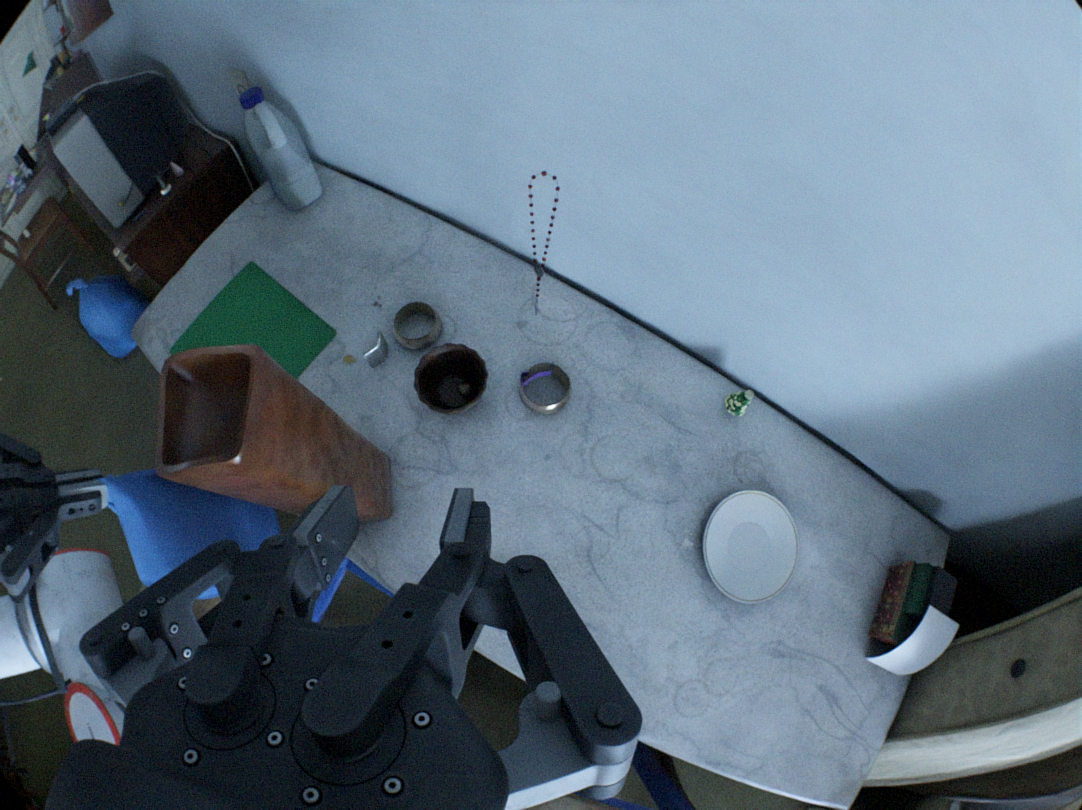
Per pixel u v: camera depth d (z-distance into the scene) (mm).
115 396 1319
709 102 327
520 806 58
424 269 668
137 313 1345
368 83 512
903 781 645
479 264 678
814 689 484
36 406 1234
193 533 243
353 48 458
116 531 1136
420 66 448
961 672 399
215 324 604
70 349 1363
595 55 342
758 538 554
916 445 507
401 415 580
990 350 320
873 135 259
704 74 306
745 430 614
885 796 990
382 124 583
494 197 613
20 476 121
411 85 484
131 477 210
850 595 535
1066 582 416
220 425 256
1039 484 368
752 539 553
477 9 344
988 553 554
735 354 611
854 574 547
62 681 186
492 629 495
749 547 548
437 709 66
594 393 615
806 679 489
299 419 299
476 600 107
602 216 533
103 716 194
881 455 577
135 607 70
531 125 460
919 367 410
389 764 53
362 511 443
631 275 601
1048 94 110
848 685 485
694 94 328
